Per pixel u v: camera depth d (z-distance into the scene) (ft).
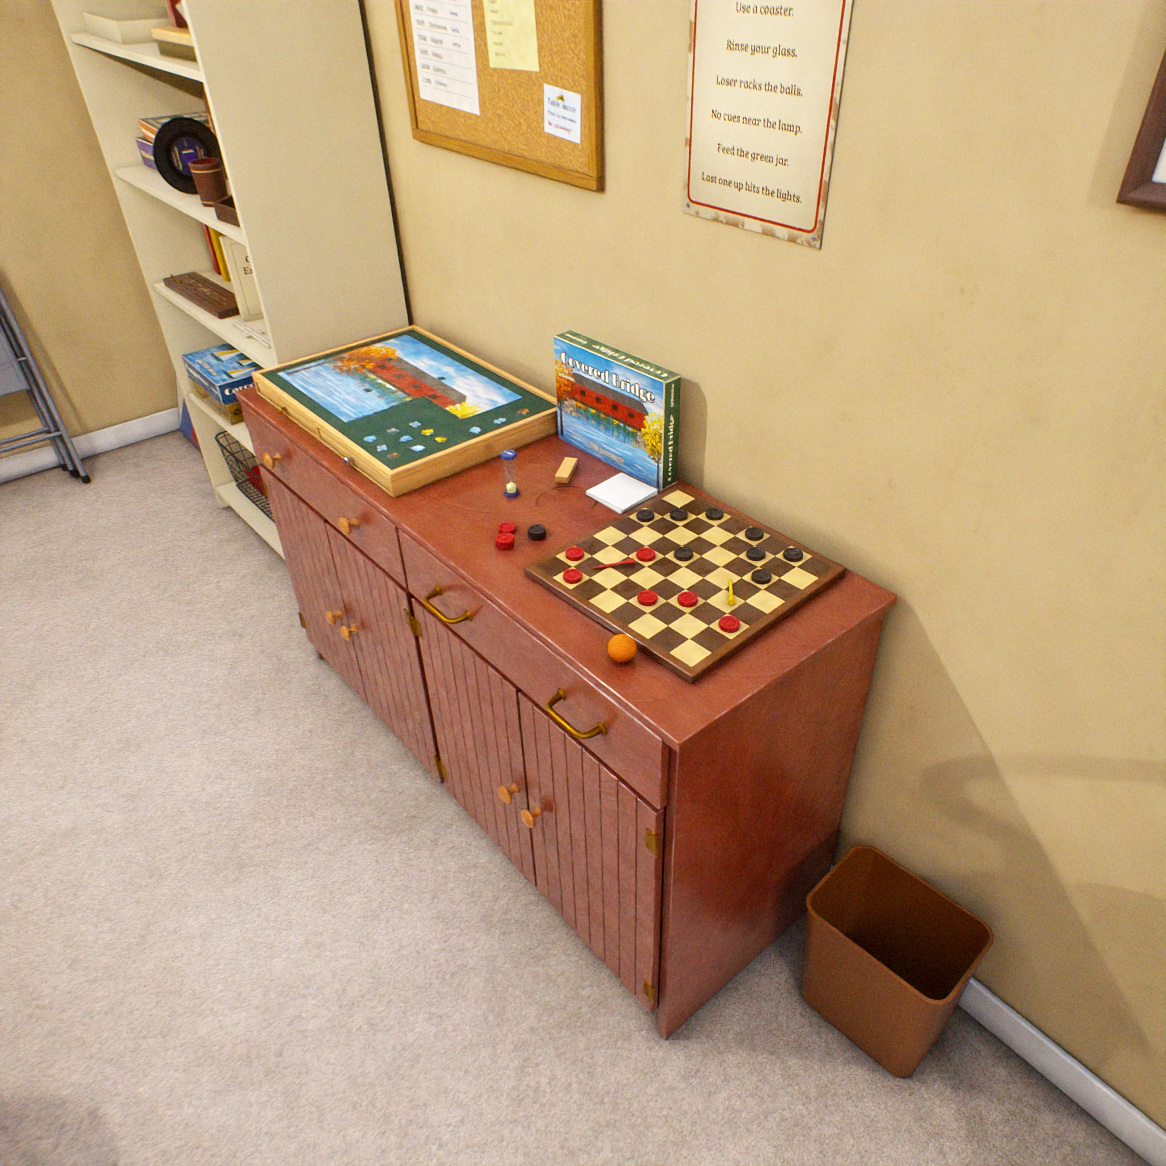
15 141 9.948
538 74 5.274
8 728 7.918
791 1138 5.164
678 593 4.700
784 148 4.233
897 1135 5.167
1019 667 4.400
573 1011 5.766
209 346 9.790
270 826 6.988
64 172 10.340
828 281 4.348
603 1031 5.661
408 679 6.468
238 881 6.605
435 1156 5.138
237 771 7.443
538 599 4.776
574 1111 5.301
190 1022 5.791
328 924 6.304
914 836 5.478
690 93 4.525
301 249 6.867
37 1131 5.325
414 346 7.173
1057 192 3.422
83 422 11.625
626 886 4.955
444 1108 5.335
